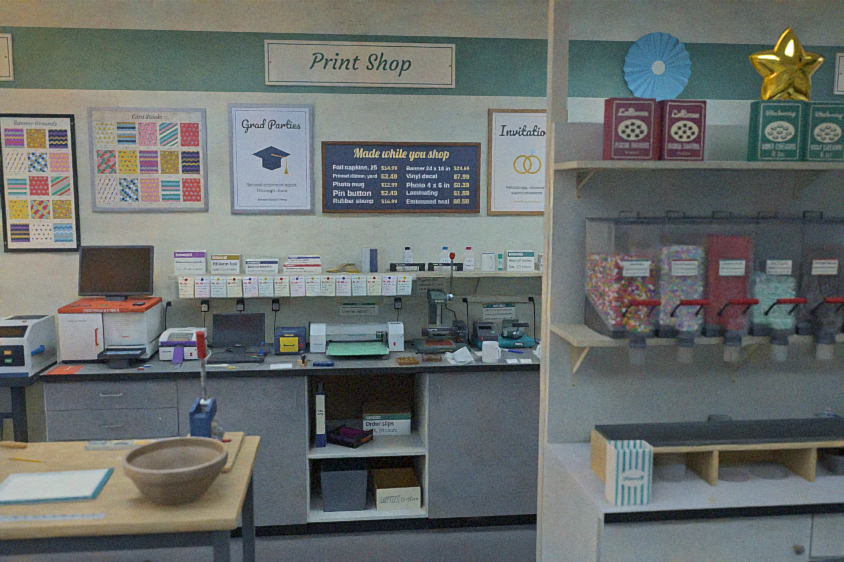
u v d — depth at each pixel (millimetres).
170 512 2027
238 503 2087
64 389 3587
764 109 2438
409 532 3905
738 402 2768
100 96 4035
